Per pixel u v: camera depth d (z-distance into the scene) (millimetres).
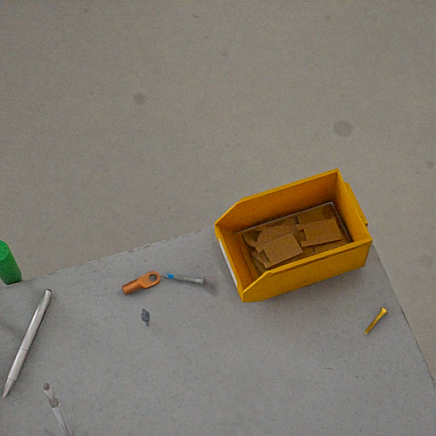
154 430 1115
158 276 1205
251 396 1134
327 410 1126
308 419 1121
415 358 1156
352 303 1191
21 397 1134
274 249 1201
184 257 1221
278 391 1137
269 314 1184
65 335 1171
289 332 1172
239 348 1163
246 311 1186
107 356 1158
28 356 1159
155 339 1169
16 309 1188
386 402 1130
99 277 1208
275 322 1179
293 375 1146
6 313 1185
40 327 1172
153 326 1177
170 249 1227
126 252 1225
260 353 1160
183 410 1126
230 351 1161
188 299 1194
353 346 1164
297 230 1213
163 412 1125
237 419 1121
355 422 1119
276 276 1144
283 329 1174
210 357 1157
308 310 1186
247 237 1223
